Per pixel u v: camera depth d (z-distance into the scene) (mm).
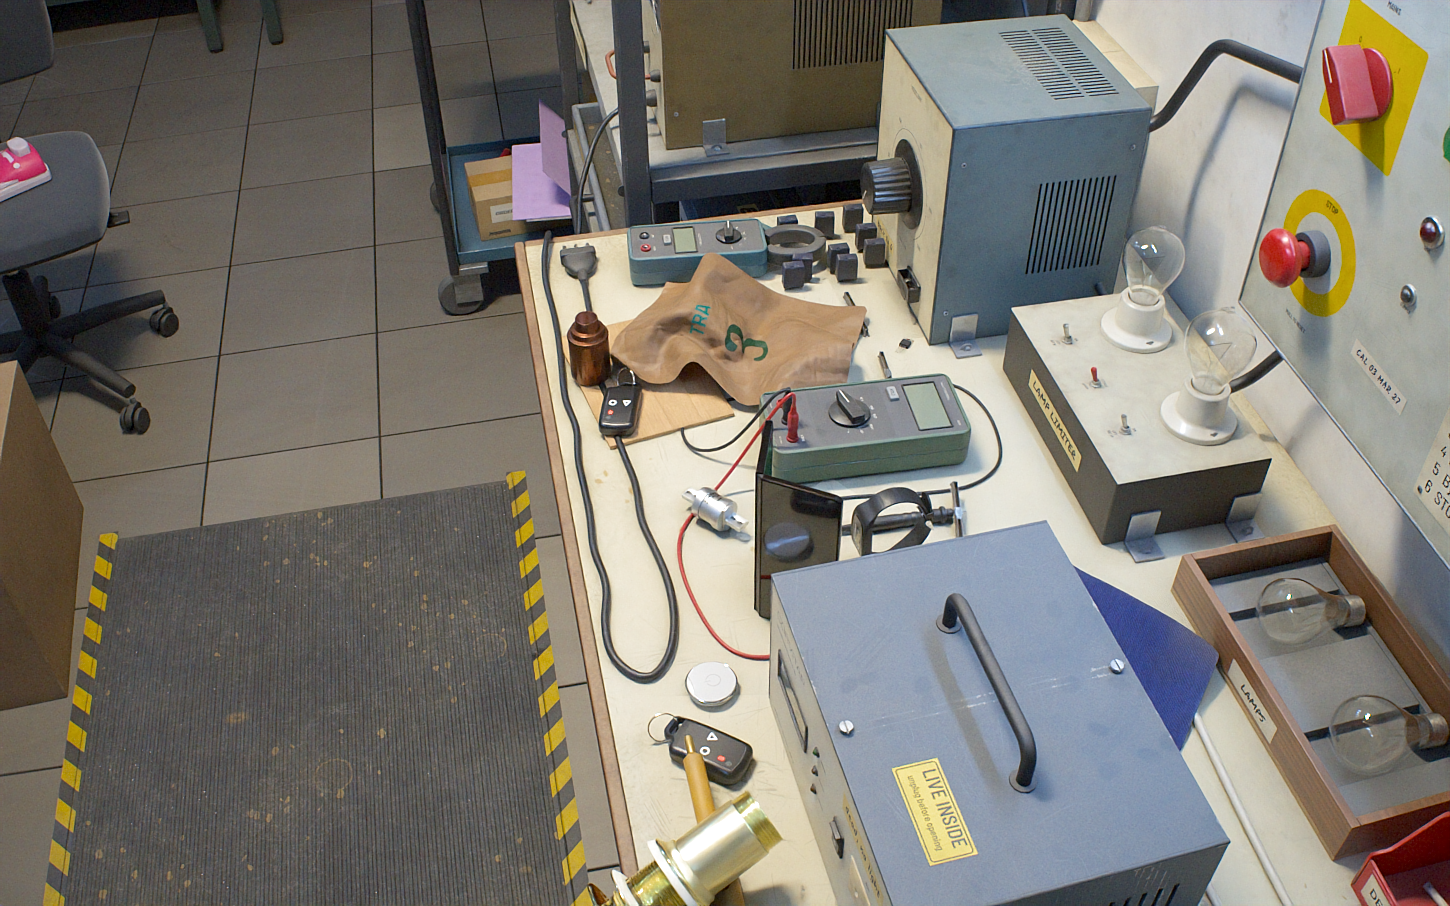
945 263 1300
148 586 2305
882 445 1201
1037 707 853
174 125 3526
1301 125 886
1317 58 855
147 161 3388
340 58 3796
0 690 2077
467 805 1982
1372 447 864
